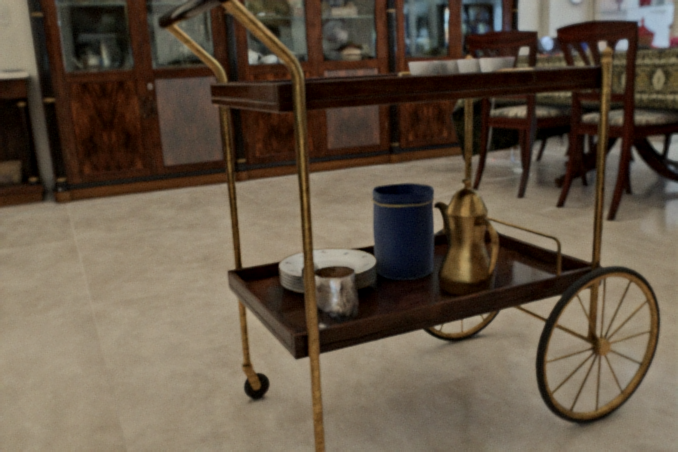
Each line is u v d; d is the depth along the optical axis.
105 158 4.107
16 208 3.911
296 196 3.863
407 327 1.114
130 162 4.178
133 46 4.031
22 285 2.403
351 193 3.875
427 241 1.343
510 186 3.860
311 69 4.568
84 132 4.021
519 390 1.466
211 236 3.002
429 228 1.340
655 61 2.934
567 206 3.268
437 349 1.699
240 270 1.385
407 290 1.286
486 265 1.239
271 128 4.541
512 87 1.105
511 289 1.199
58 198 3.993
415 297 1.245
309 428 1.352
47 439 1.353
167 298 2.189
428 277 1.359
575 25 2.945
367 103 0.993
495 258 1.187
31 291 2.328
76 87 3.949
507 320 1.866
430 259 1.362
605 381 1.486
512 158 4.556
